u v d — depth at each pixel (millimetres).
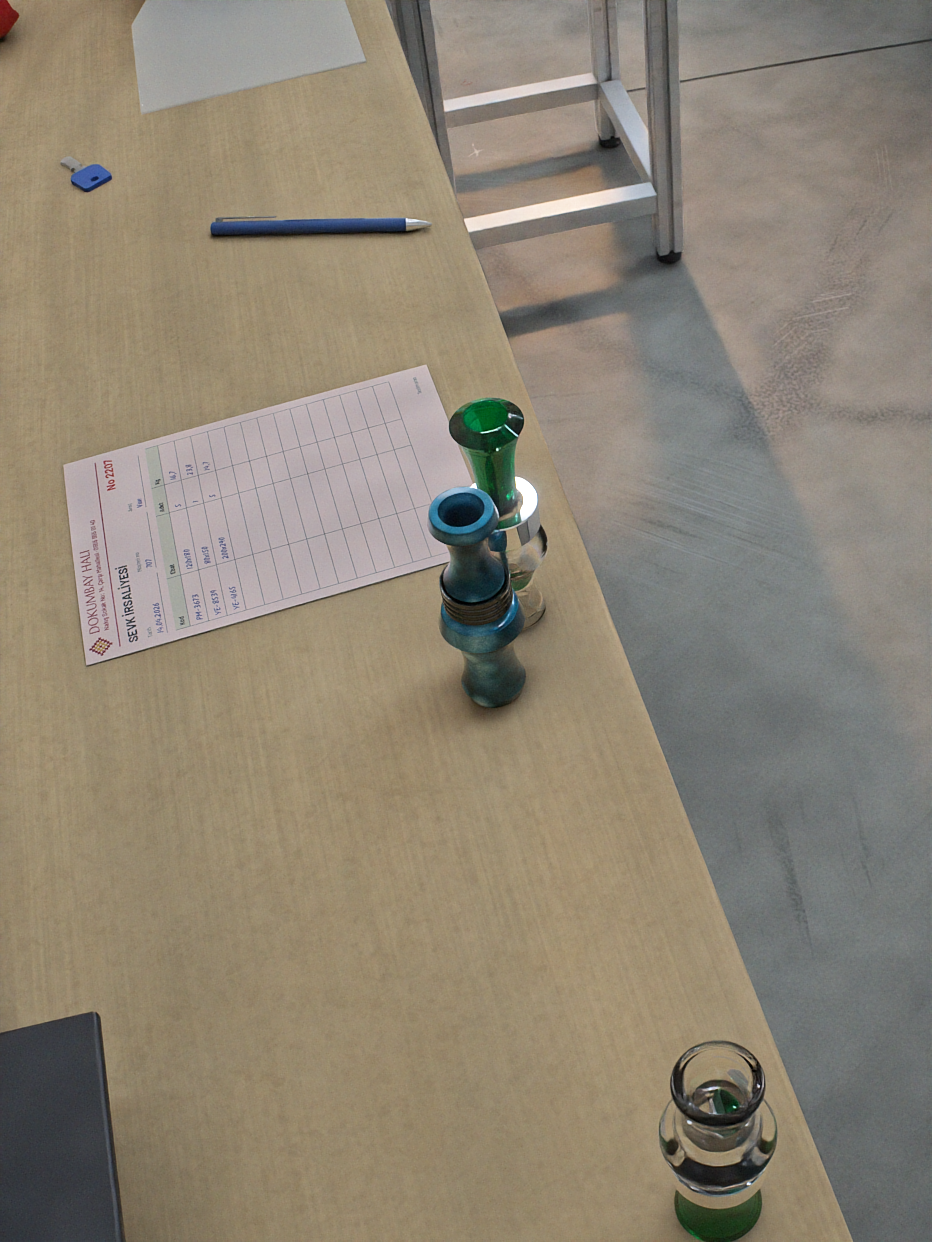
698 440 2077
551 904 602
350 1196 516
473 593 616
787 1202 513
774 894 1589
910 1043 1462
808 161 2548
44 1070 485
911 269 2333
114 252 923
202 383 831
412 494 765
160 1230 505
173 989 575
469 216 2460
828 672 1795
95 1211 450
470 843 623
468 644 631
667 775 646
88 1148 466
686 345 2216
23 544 748
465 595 616
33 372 844
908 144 2582
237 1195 516
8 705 676
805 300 2284
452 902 603
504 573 629
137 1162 524
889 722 1742
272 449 791
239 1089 545
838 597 1876
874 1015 1485
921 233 2398
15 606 719
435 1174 522
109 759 654
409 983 578
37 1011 567
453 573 615
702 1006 569
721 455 2055
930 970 1519
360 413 808
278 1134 533
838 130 2616
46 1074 484
